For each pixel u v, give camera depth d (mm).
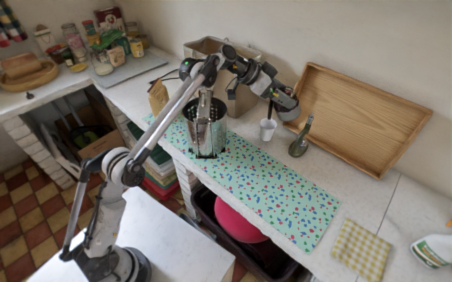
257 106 1112
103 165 409
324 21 737
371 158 813
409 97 675
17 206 1513
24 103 1133
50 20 1475
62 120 1776
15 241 1337
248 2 902
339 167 844
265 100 1149
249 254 1138
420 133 705
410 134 702
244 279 1226
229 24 1038
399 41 616
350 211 712
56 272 631
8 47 1376
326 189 773
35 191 1608
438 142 678
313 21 763
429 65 595
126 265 530
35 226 1416
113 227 442
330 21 723
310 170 833
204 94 733
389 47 643
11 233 1372
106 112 1626
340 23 705
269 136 916
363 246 626
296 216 700
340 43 740
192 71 440
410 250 618
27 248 1310
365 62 715
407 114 690
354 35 695
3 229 1389
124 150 425
